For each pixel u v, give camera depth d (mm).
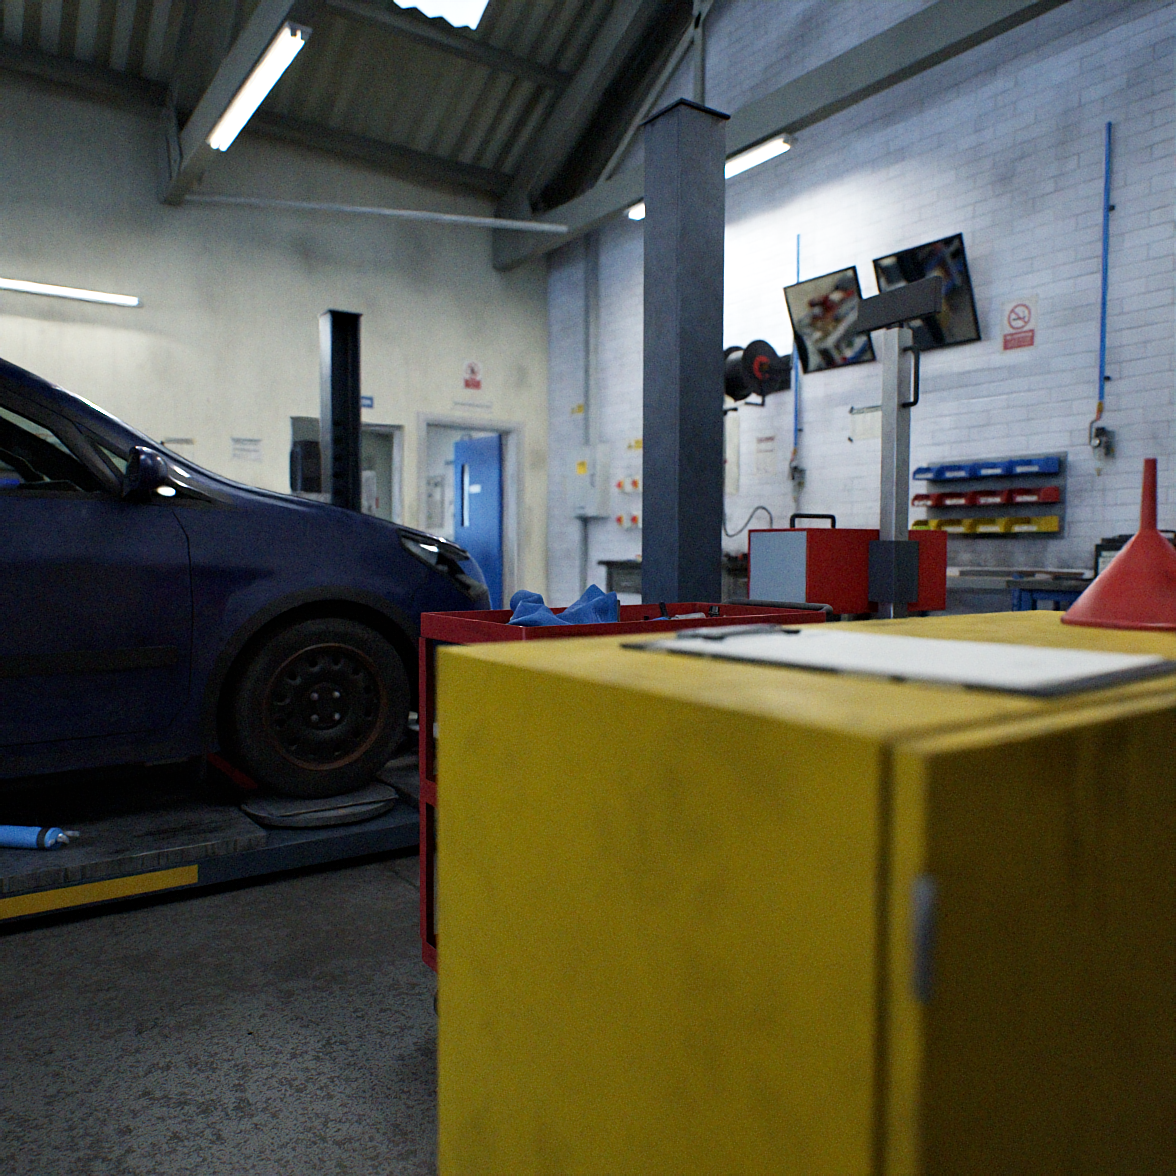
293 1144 1549
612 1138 579
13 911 2359
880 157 5555
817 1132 443
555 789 624
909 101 5384
